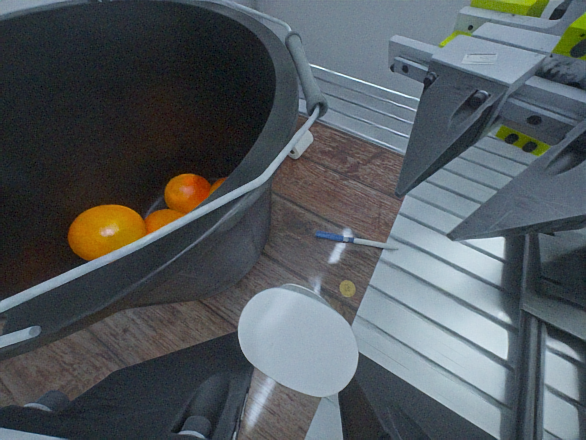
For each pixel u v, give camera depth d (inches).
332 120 20.80
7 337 2.82
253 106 9.71
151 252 3.59
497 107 4.12
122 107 11.22
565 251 13.11
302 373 2.35
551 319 11.68
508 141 5.08
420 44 5.33
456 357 11.71
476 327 12.40
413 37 18.80
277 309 2.56
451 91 4.27
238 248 7.90
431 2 16.65
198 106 11.94
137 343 11.87
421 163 4.40
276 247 14.54
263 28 7.40
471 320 12.57
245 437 10.09
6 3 10.59
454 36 4.98
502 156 18.88
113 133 11.66
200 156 14.91
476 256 14.40
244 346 2.44
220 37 8.67
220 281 9.36
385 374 2.89
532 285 12.53
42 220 9.36
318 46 23.49
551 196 3.26
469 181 17.37
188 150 14.39
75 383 11.03
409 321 12.54
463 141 4.41
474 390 11.41
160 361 2.23
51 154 9.91
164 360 2.26
